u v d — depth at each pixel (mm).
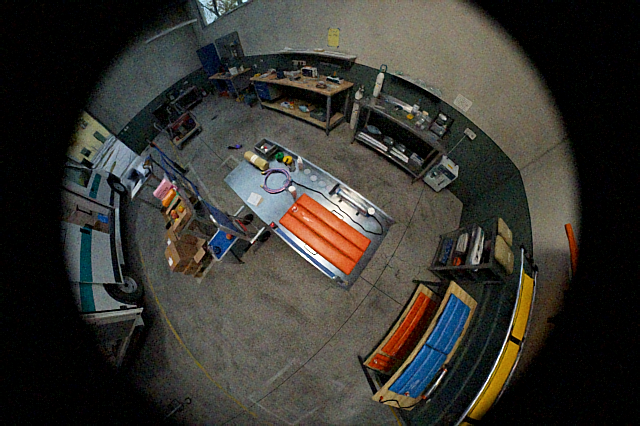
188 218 1009
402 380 561
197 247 1528
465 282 1070
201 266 1463
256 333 1301
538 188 479
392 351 1034
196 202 1715
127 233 1649
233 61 2410
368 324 1367
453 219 1844
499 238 673
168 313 1222
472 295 882
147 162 1232
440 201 1961
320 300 1492
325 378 1079
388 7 522
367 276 1590
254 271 1597
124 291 888
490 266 661
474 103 831
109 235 1004
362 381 1039
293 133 2438
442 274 1435
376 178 2080
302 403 891
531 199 559
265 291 1514
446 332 686
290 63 1935
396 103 1586
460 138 1294
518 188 770
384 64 1216
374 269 1618
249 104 2785
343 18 854
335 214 1023
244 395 871
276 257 1670
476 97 763
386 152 2027
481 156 1189
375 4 546
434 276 1540
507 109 550
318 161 2180
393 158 1987
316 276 1597
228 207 1902
